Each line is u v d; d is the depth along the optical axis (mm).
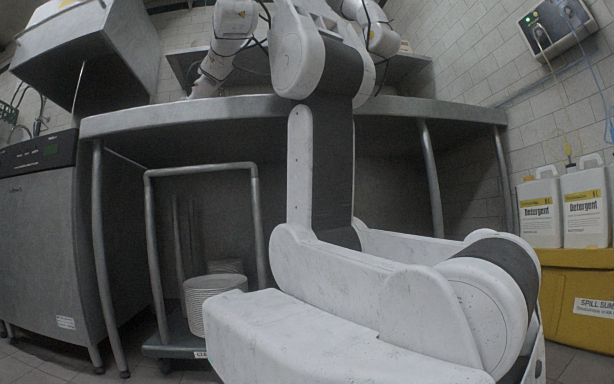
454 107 770
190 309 706
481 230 320
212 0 1563
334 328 284
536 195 541
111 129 629
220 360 358
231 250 1285
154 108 652
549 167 508
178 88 1433
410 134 1028
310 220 484
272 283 1281
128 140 773
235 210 1318
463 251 239
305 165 480
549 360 276
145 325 1038
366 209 1394
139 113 645
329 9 548
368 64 483
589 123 374
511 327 126
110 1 704
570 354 228
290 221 537
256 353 273
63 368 490
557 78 482
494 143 857
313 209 480
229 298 453
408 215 1418
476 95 982
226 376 333
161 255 1283
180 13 1523
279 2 582
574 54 358
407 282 210
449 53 1103
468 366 135
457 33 990
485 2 716
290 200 535
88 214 668
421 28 1281
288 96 483
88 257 633
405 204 1426
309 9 500
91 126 623
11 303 480
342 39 520
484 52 849
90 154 699
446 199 1328
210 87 763
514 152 797
